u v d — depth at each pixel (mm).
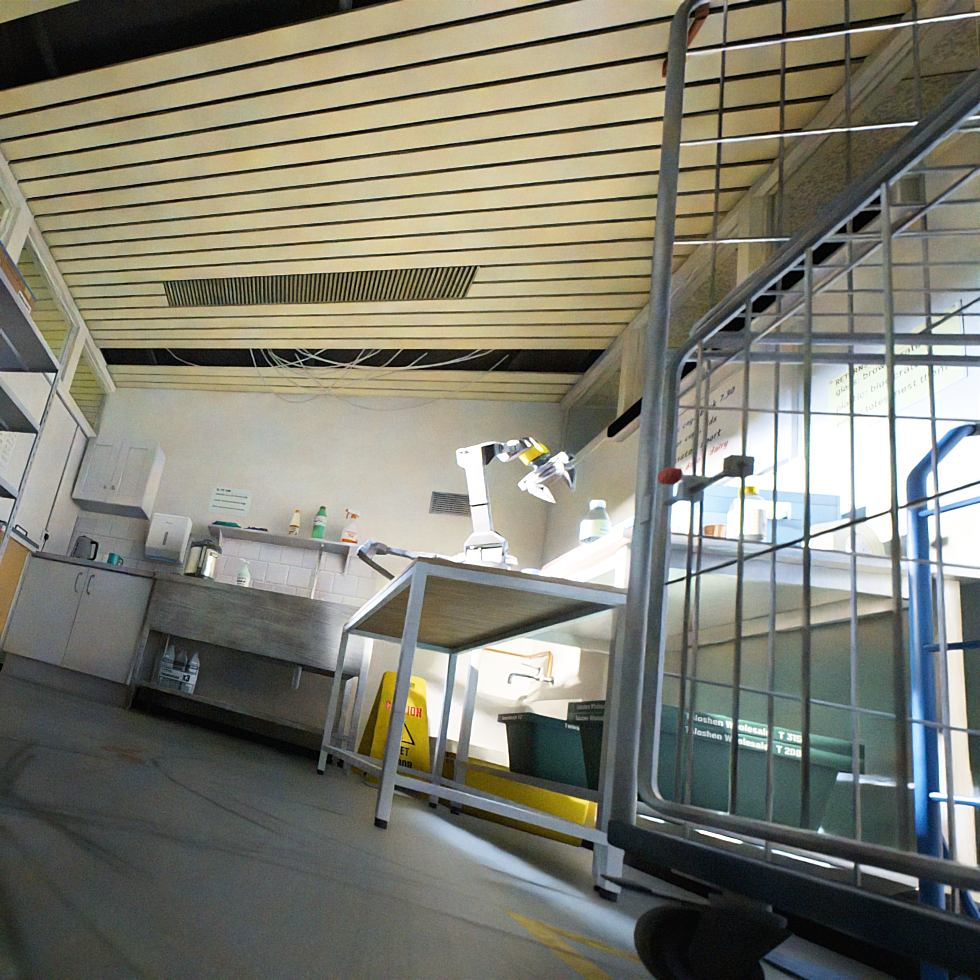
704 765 1168
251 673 3323
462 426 3309
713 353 736
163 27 1970
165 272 2969
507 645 2908
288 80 1927
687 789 627
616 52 1631
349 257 2577
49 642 3250
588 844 2040
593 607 1240
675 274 2231
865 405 1314
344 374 3306
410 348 3040
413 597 1247
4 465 3029
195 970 341
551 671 2608
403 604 1667
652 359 758
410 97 1889
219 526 3450
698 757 1173
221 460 3804
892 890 1064
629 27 1578
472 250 2376
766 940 518
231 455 3788
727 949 528
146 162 2497
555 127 1855
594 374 2824
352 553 3264
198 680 3422
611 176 1964
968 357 650
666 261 785
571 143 1888
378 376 3166
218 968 352
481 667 2920
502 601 1390
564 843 2008
